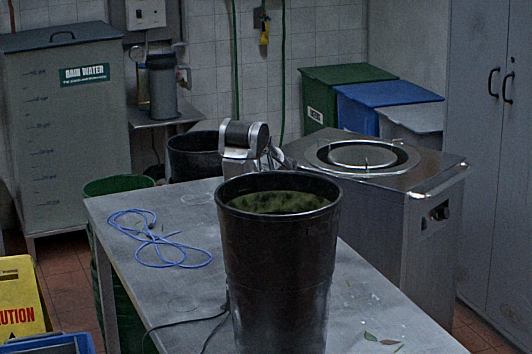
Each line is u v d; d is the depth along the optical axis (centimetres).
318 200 178.7
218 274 218.6
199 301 206.2
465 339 355.2
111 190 298.9
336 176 291.1
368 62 502.0
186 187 273.4
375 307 202.0
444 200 302.1
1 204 460.0
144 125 420.7
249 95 486.2
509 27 302.7
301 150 314.8
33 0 417.3
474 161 345.5
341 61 497.3
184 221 249.1
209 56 467.0
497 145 327.8
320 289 171.1
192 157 281.4
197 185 274.7
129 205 261.2
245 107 488.6
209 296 208.3
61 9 425.1
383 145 320.8
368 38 495.3
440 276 317.3
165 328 195.2
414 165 297.8
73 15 428.9
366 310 200.8
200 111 479.7
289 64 486.4
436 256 309.5
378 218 287.2
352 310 200.9
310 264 165.7
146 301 206.7
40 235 416.0
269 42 476.0
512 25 300.7
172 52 419.6
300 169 299.6
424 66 444.2
